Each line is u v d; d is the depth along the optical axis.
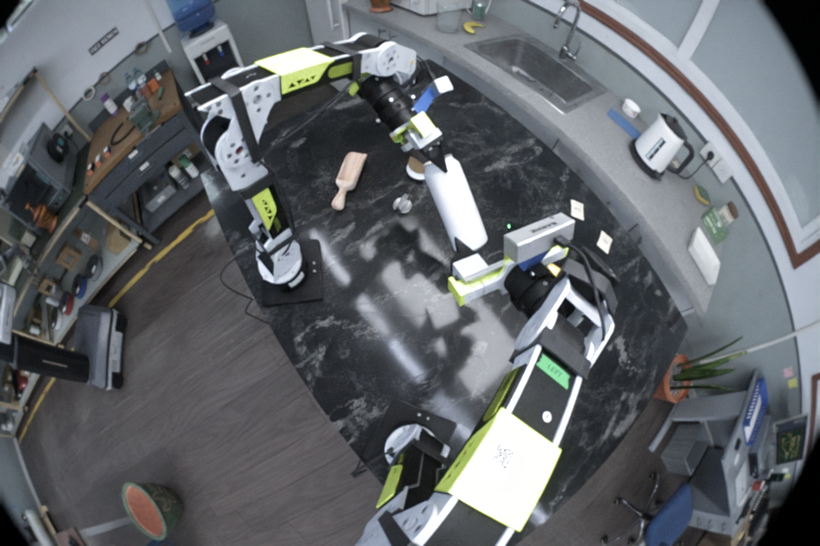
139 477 1.105
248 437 1.295
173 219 1.771
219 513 1.097
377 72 0.369
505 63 1.182
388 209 0.716
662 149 0.658
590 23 0.781
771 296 0.492
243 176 0.333
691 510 0.580
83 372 1.035
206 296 1.571
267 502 1.159
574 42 0.933
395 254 0.675
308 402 1.376
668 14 0.436
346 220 0.707
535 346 0.236
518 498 0.150
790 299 0.354
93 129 1.130
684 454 0.911
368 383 0.579
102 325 1.247
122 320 1.435
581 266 0.261
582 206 0.717
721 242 0.678
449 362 0.592
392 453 0.411
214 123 0.278
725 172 0.594
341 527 1.123
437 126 0.817
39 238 0.889
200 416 1.319
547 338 0.235
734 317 0.776
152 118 0.999
